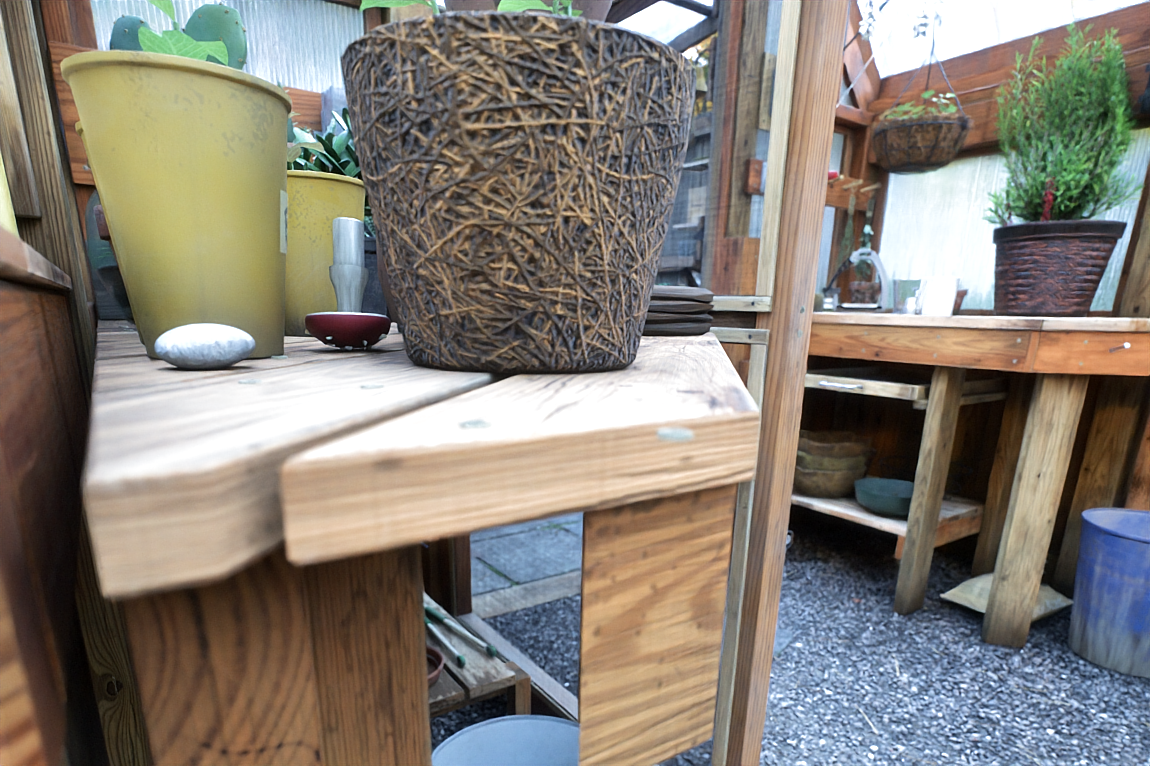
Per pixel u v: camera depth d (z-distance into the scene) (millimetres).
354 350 370
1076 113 1643
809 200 648
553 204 225
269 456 122
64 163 1085
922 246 2182
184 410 157
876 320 1691
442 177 224
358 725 202
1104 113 1682
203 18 540
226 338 247
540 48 206
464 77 209
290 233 473
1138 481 1765
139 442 121
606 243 238
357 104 234
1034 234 1662
